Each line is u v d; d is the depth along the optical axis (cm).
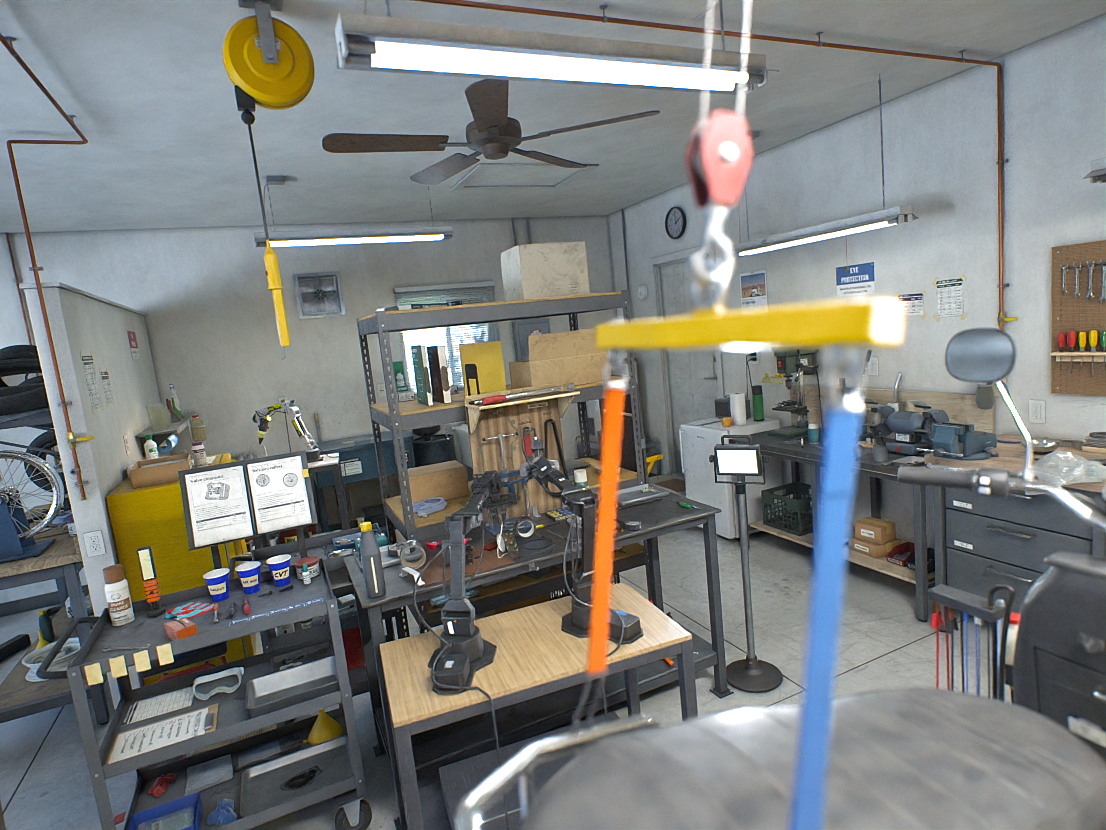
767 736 74.2
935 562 311.0
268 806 209.4
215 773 232.5
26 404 314.5
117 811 248.0
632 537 255.6
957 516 299.5
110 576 215.0
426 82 262.9
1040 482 110.2
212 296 507.8
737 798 62.4
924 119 342.0
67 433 284.3
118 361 376.2
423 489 310.6
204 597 234.8
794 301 443.3
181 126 283.0
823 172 405.5
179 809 213.4
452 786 206.2
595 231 645.9
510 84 274.6
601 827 60.0
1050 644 109.4
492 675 187.0
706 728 75.7
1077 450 284.7
